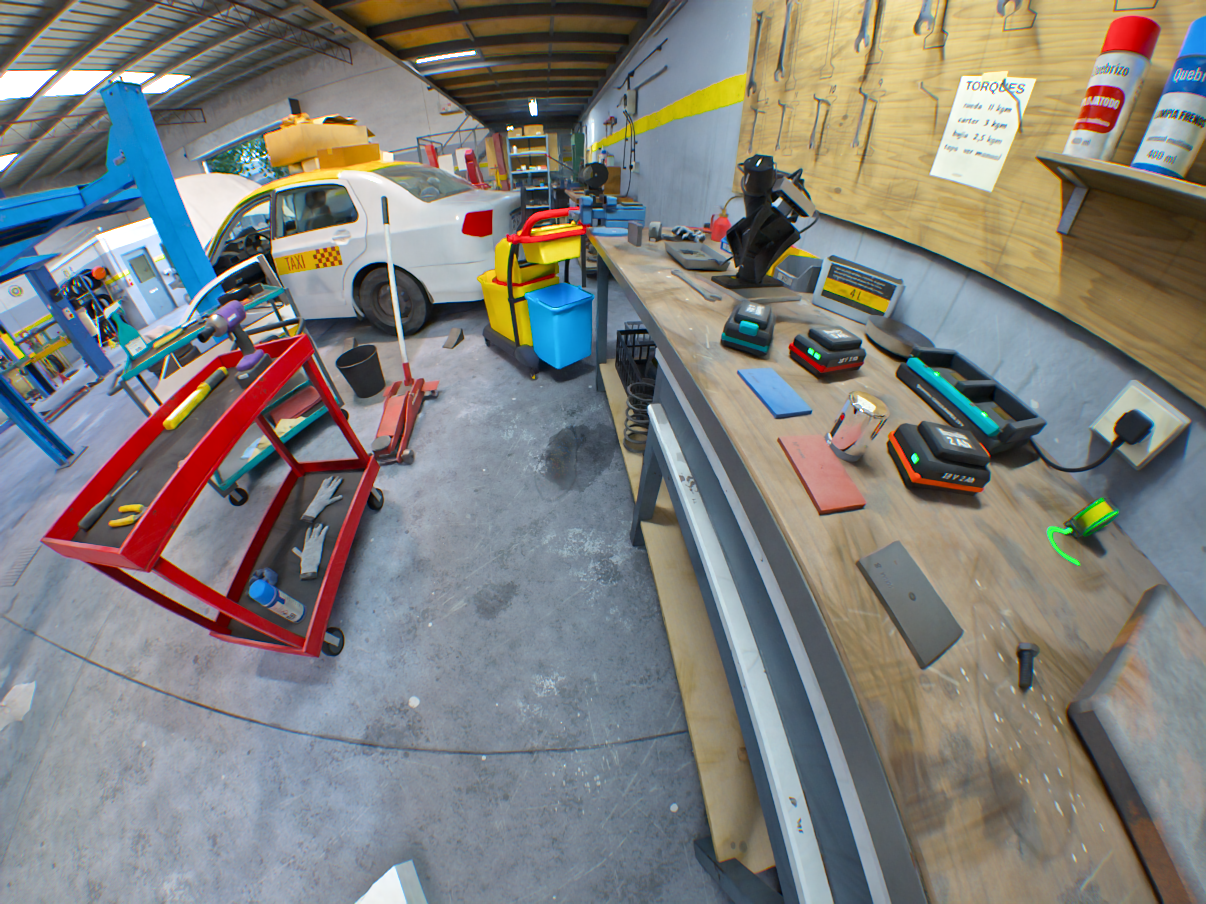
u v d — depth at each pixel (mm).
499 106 3974
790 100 713
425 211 1928
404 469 1491
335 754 625
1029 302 312
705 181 1423
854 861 127
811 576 225
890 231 558
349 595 1018
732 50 889
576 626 988
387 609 996
